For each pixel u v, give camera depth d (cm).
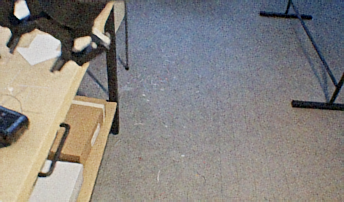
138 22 284.0
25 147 61.7
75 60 46.2
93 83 219.0
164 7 308.5
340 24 307.6
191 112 204.7
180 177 168.2
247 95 220.8
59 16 36.4
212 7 315.5
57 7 35.6
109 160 173.1
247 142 189.3
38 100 71.3
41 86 74.8
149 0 317.3
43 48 85.8
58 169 125.8
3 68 78.7
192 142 186.4
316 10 326.6
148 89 218.3
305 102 214.8
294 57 259.8
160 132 190.4
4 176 56.7
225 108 209.6
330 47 275.1
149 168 171.1
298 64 252.8
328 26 302.9
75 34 41.9
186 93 218.0
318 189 168.5
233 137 191.4
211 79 231.2
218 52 257.6
